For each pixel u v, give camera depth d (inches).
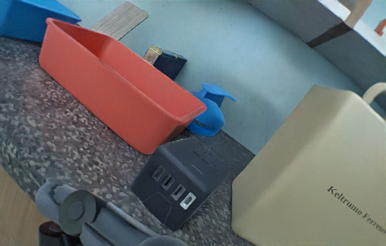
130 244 2.09
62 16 12.29
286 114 20.54
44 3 14.76
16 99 7.27
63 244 2.49
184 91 14.48
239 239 8.60
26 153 5.78
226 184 12.37
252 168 11.64
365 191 7.64
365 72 14.81
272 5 16.37
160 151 6.93
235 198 10.73
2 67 8.14
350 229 8.05
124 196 7.02
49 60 9.91
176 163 6.77
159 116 8.91
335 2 10.84
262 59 20.19
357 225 7.97
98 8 22.60
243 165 16.88
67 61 9.60
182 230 7.25
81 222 2.28
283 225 8.43
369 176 7.51
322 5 11.14
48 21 9.31
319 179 7.85
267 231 8.60
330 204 7.97
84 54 9.25
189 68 21.70
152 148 9.64
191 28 21.03
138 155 9.59
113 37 16.49
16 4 9.42
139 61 14.82
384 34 11.78
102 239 2.10
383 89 10.68
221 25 20.42
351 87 18.84
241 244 8.38
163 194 6.94
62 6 14.39
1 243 8.06
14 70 8.58
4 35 10.14
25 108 7.25
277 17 18.18
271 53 19.94
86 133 8.52
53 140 6.98
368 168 7.46
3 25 9.65
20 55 9.91
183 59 20.22
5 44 9.74
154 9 21.42
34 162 5.73
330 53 16.95
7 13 9.37
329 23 12.49
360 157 7.43
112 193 6.79
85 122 9.09
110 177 7.36
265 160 10.74
